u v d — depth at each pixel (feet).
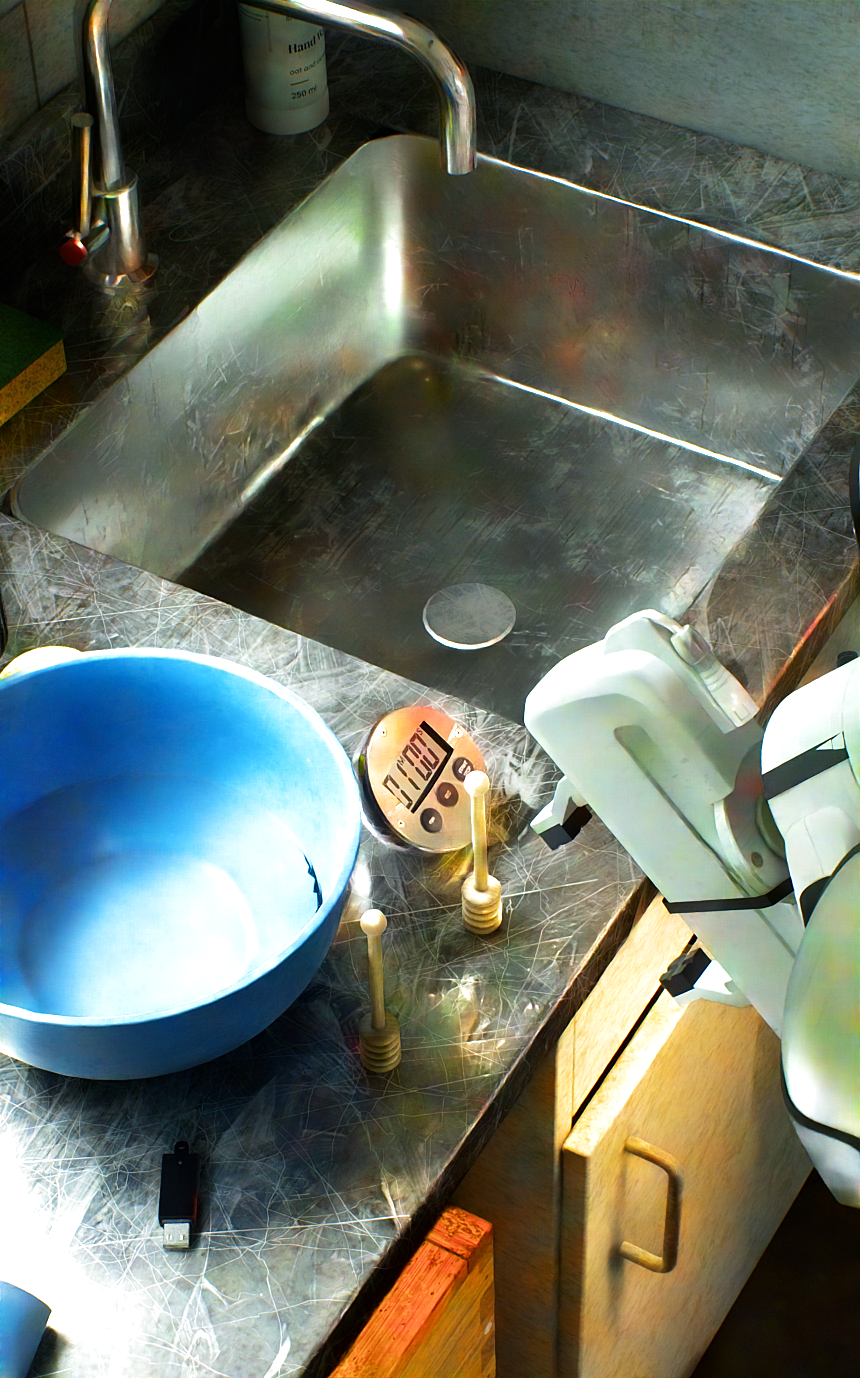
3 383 5.173
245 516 5.987
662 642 3.265
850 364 5.658
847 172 5.736
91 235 5.375
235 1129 4.087
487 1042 4.182
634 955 4.838
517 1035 4.189
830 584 4.855
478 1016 4.218
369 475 6.066
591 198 5.734
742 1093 5.824
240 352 5.735
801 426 5.862
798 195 5.681
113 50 5.639
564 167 5.778
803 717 3.145
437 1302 4.912
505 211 5.900
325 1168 4.032
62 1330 3.853
